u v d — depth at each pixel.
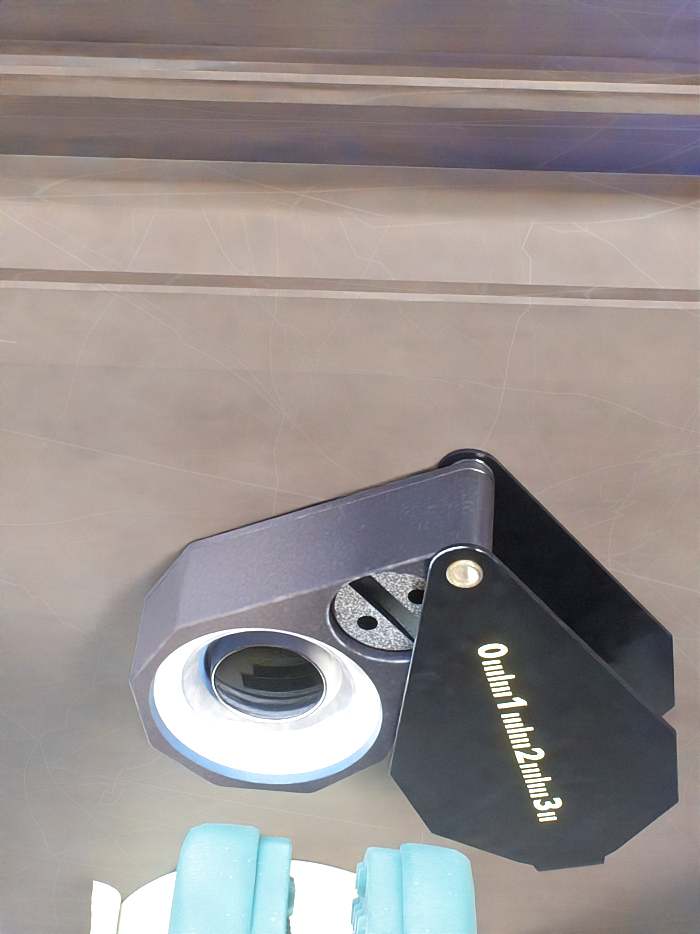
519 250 0.265
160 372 0.274
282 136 0.310
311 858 0.337
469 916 0.216
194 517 0.290
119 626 0.304
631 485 0.284
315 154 0.307
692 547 0.291
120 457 0.283
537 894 0.341
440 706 0.286
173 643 0.284
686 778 0.322
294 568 0.280
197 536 0.292
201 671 0.297
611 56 0.326
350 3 0.335
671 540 0.290
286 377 0.274
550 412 0.276
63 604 0.302
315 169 0.269
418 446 0.280
